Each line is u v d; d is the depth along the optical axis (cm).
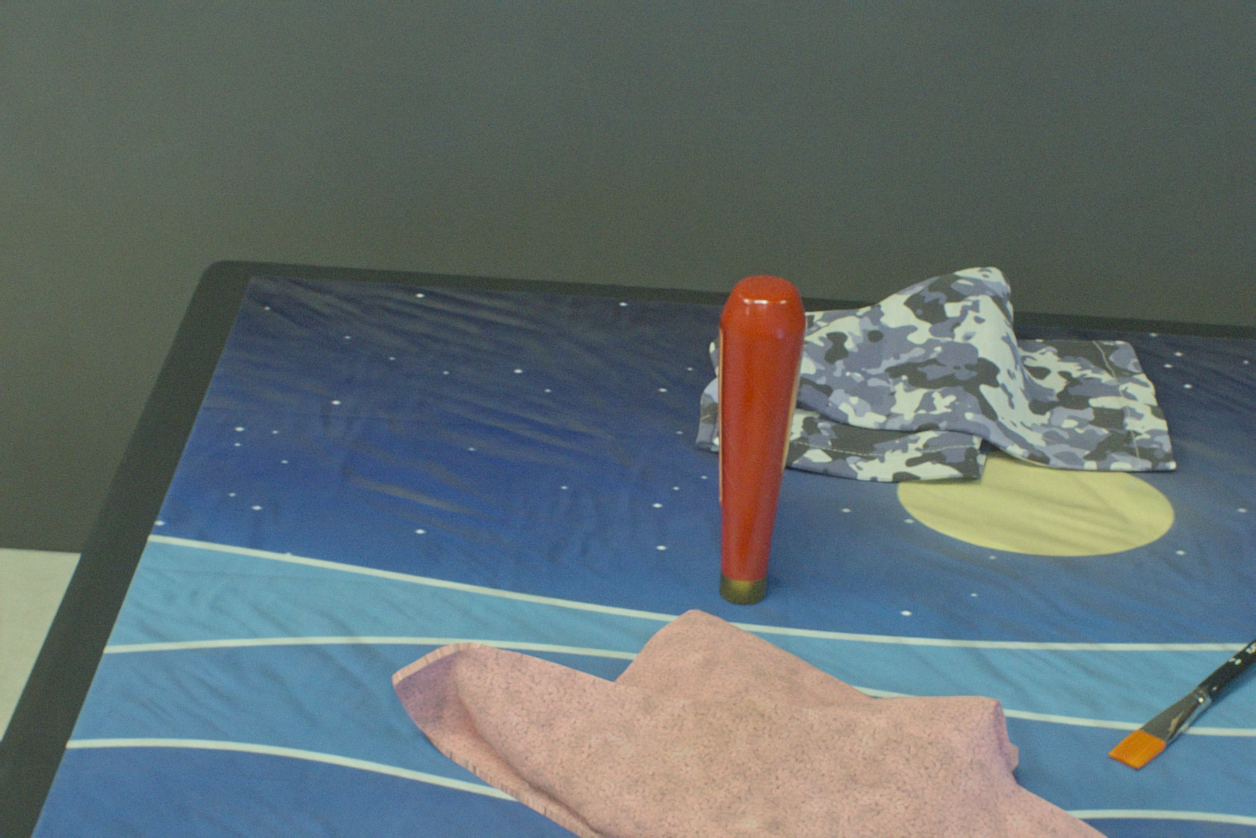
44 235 166.9
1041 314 156.5
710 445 139.5
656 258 166.6
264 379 143.4
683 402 144.0
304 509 131.9
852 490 136.8
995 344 144.0
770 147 163.1
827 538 132.5
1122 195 164.0
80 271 167.9
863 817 107.2
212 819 110.0
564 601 126.1
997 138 162.5
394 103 162.4
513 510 133.1
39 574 162.0
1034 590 129.4
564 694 112.1
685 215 165.3
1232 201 164.0
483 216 165.6
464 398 142.9
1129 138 162.3
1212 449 142.9
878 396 141.8
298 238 166.6
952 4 158.8
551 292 155.1
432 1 159.5
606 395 144.2
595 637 123.5
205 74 161.9
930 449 138.5
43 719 115.6
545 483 135.6
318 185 164.9
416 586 126.4
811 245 166.0
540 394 143.8
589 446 139.2
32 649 155.0
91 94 162.6
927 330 144.8
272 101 162.5
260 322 149.2
